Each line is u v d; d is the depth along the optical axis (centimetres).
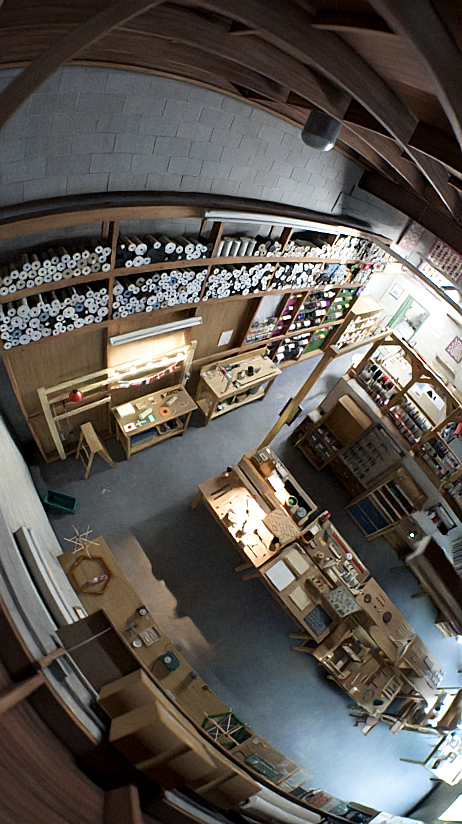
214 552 409.5
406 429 451.4
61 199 200.7
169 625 324.5
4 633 71.9
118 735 56.4
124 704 80.9
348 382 485.6
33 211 191.5
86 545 287.8
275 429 437.1
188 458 494.9
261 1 30.9
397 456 436.3
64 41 24.9
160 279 295.8
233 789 54.1
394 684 254.9
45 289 218.4
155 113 178.4
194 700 210.7
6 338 222.5
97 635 109.8
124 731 59.3
